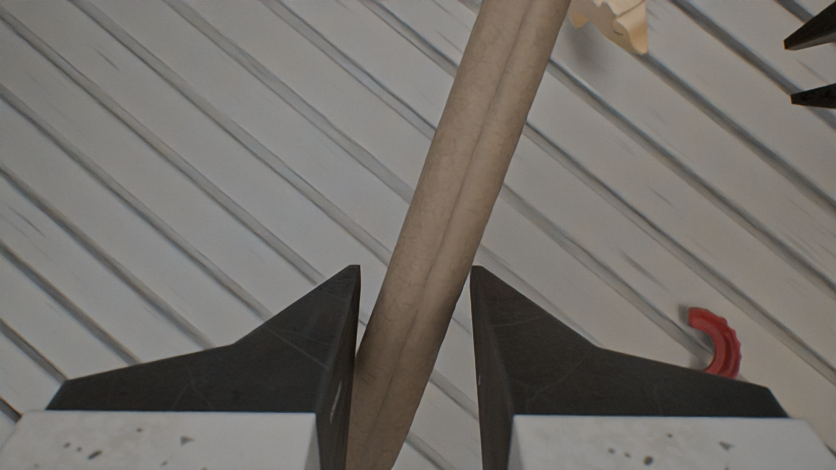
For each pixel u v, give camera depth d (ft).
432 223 0.384
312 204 1.487
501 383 0.287
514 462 0.252
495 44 0.368
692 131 1.433
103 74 1.517
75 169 1.521
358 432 0.402
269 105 1.492
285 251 1.529
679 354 1.433
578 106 1.448
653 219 1.437
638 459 0.234
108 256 1.556
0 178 1.534
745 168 1.425
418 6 1.472
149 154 1.510
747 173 1.425
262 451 0.237
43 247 1.525
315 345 0.319
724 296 1.428
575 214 1.448
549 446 0.240
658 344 1.436
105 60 1.517
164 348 1.506
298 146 1.488
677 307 1.433
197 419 0.251
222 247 1.498
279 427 0.248
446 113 0.390
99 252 1.557
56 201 1.524
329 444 0.295
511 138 0.383
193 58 1.504
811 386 1.415
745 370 1.424
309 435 0.244
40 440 0.242
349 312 0.380
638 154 1.440
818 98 0.467
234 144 1.497
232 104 1.498
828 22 0.453
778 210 1.420
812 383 1.415
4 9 1.536
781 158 1.425
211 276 1.510
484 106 0.374
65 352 1.521
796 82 1.419
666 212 1.435
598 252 1.444
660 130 1.437
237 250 1.496
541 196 1.453
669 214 1.435
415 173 1.471
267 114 1.493
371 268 1.476
